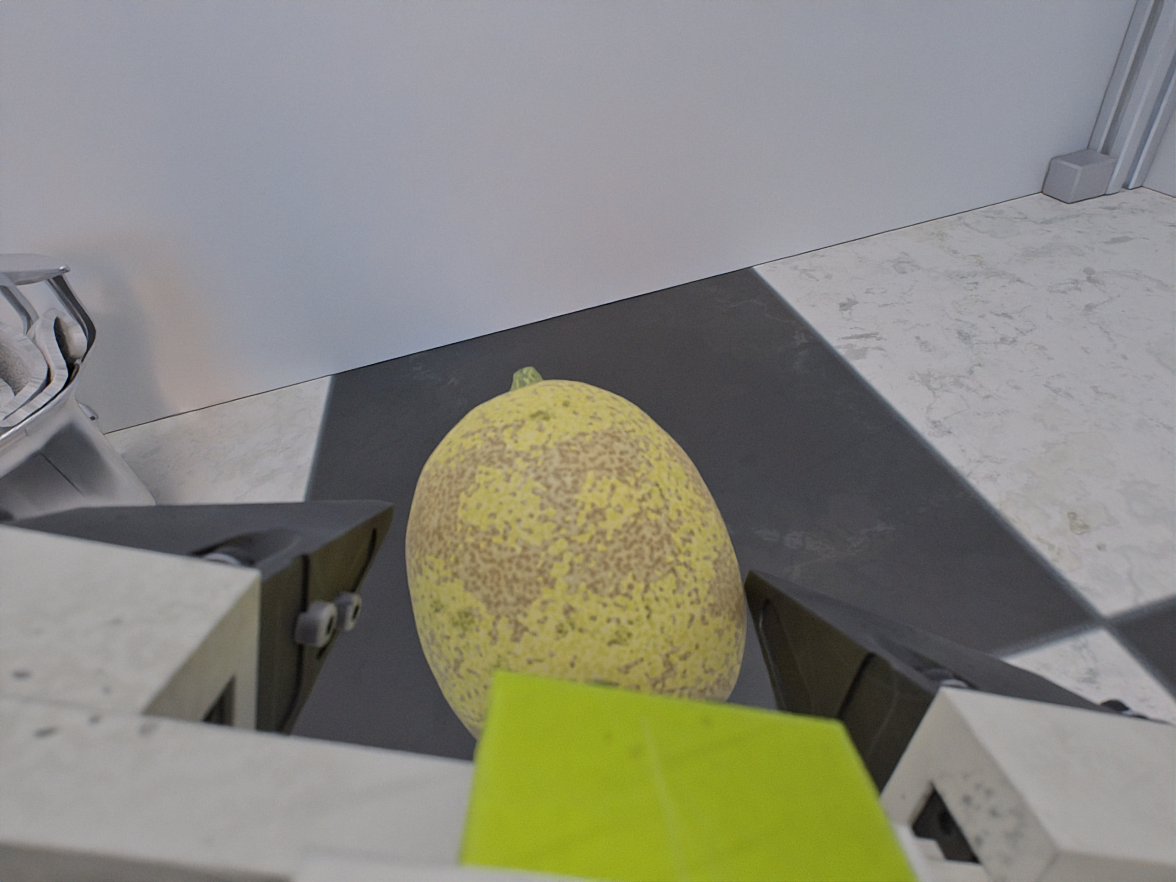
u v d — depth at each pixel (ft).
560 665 0.356
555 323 1.427
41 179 1.064
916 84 1.290
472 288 1.360
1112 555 0.761
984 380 1.040
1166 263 1.210
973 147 1.409
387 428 1.221
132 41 0.976
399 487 1.080
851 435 0.994
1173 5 1.213
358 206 1.204
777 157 1.324
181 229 1.161
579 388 0.447
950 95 1.321
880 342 1.168
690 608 0.382
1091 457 0.880
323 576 0.294
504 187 1.241
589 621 0.360
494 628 0.367
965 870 0.205
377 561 0.956
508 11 1.060
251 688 0.229
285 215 1.185
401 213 1.229
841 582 0.795
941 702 0.242
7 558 0.194
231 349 1.328
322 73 1.057
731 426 1.058
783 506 0.906
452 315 1.390
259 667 0.233
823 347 1.186
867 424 1.007
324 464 1.166
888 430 0.989
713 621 0.392
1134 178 1.442
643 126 1.226
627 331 1.348
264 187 1.147
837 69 1.237
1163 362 1.002
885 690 0.281
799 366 1.153
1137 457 0.867
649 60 1.154
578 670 0.356
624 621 0.363
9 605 0.177
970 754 0.223
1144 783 0.217
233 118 1.070
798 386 1.109
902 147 1.371
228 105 1.057
